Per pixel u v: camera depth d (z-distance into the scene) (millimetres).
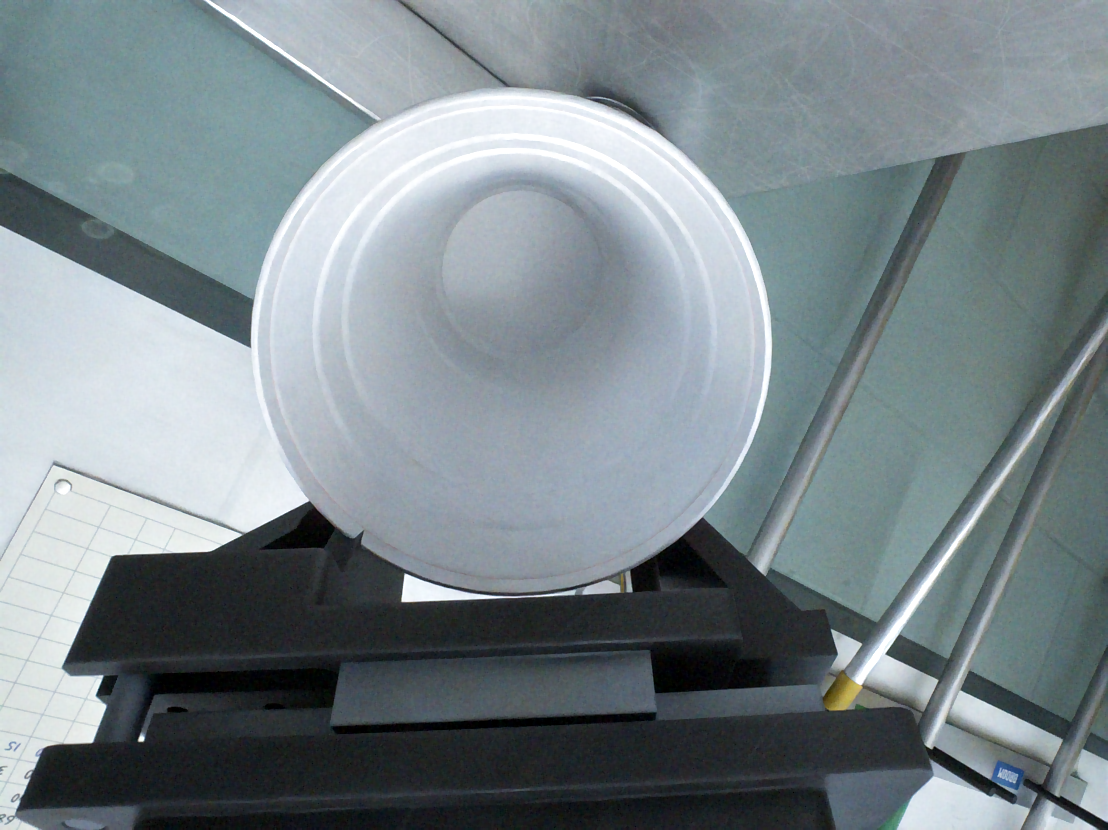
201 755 83
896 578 867
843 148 431
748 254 108
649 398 152
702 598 96
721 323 124
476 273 214
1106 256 1028
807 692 95
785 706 94
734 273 114
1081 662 1125
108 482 461
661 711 94
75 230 439
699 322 133
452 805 83
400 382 159
